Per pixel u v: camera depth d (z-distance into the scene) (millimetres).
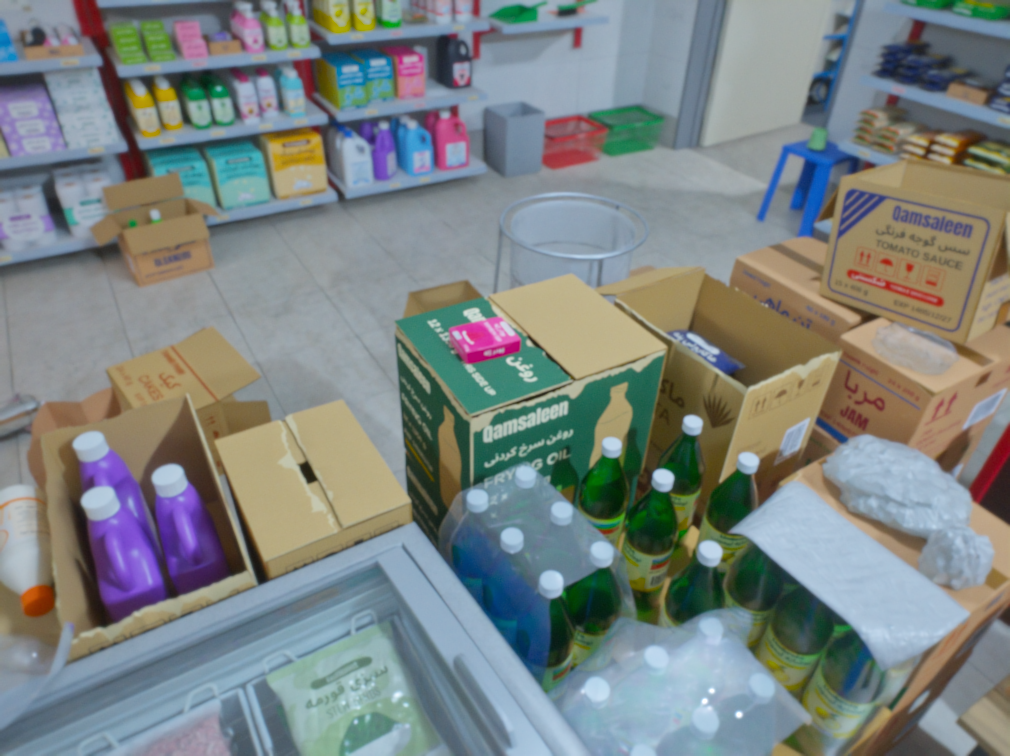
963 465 1817
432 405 1283
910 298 1583
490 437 1186
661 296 1712
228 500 2161
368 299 3124
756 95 4886
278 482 1160
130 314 2968
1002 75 3015
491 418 1163
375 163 3771
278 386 2614
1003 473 1776
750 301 1659
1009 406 2657
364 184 3755
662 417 1606
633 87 4823
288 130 3545
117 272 3244
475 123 4341
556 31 4294
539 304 1409
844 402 1632
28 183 3295
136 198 3155
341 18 3256
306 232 3630
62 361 2694
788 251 1971
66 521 1229
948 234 1473
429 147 3838
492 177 4304
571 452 1323
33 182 3303
